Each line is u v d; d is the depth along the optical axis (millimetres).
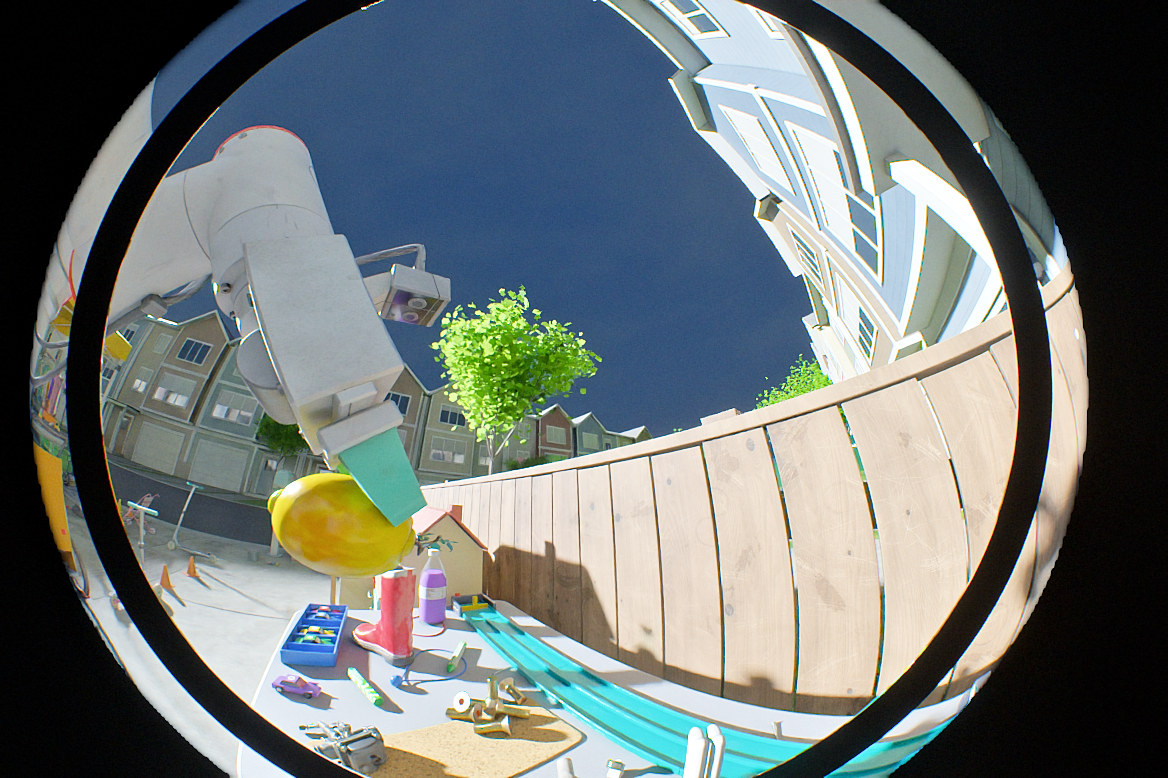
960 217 334
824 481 346
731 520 458
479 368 3160
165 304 77
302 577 1836
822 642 236
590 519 769
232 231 72
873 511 273
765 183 4422
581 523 793
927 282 1436
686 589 473
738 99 2273
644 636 495
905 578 185
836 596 259
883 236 1711
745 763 85
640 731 180
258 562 1793
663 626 478
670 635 451
